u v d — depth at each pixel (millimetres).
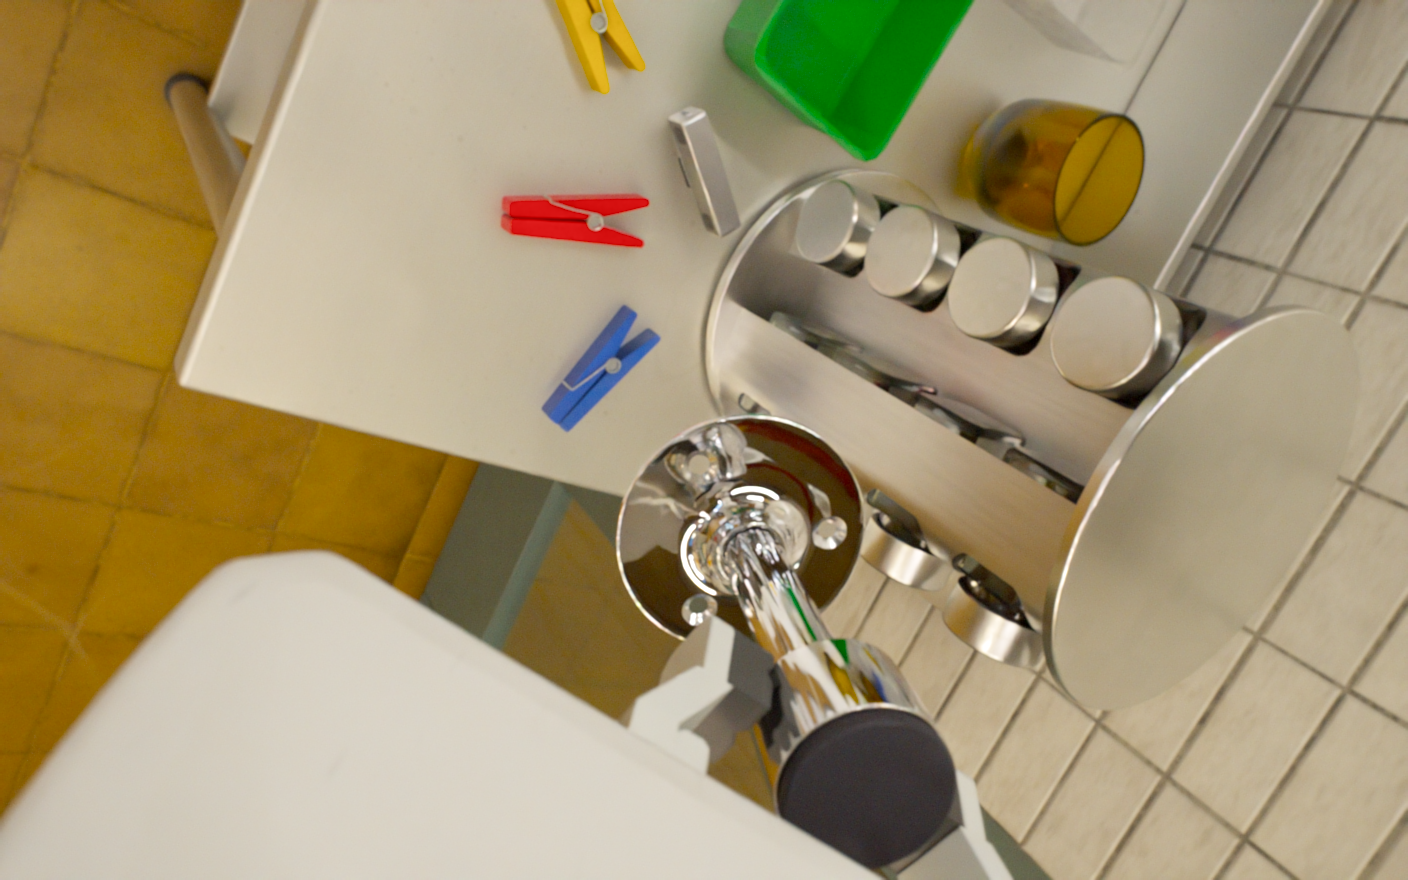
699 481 248
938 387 468
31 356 1105
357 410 452
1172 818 539
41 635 1243
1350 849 473
